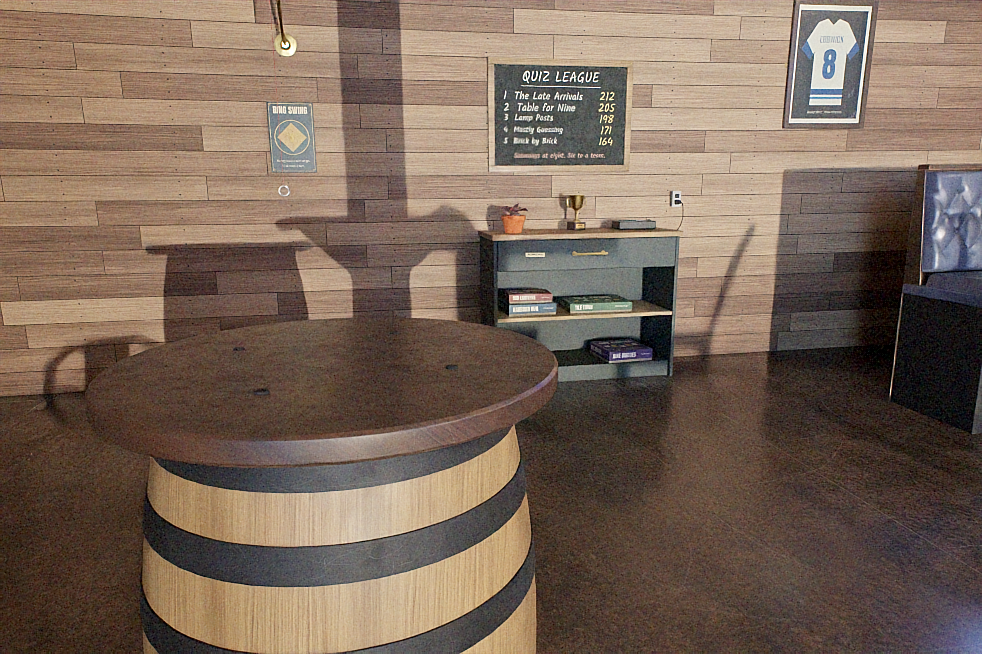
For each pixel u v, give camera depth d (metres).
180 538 0.915
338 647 0.883
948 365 3.449
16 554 2.321
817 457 3.061
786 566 2.201
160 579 0.955
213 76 3.907
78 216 3.924
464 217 4.344
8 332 3.981
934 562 2.230
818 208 4.808
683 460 3.032
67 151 3.848
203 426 0.812
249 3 3.867
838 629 1.898
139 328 4.110
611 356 4.270
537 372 1.030
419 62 4.102
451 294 4.431
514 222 4.014
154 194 3.975
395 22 4.031
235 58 3.910
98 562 2.261
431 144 4.213
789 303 4.921
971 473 2.898
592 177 4.451
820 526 2.454
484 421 0.867
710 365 4.595
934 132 4.856
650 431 3.385
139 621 1.955
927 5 4.649
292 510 0.868
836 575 2.153
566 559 2.242
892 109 4.759
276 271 4.192
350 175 4.159
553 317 4.115
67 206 3.904
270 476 0.867
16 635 1.909
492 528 0.995
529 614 1.112
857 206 4.863
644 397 3.920
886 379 4.251
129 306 4.074
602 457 3.068
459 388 0.953
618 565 2.206
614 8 4.257
